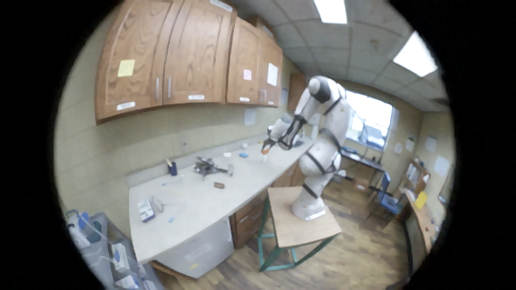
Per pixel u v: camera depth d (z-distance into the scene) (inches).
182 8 6.81
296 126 22.35
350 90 69.11
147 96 12.68
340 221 50.20
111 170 14.30
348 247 32.50
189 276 19.51
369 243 28.48
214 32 16.02
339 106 12.59
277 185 43.21
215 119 40.14
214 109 38.32
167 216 16.90
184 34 11.83
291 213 22.94
